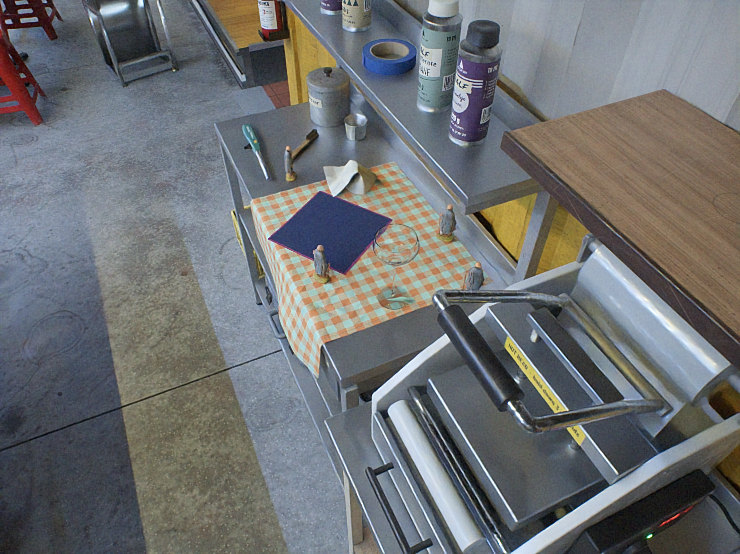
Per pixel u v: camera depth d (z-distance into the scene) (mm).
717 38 663
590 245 797
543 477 706
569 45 882
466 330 573
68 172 2922
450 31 924
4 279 2406
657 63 789
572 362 664
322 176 1508
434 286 1236
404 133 1006
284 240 1333
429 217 1392
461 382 800
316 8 1355
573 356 669
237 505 1752
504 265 1225
